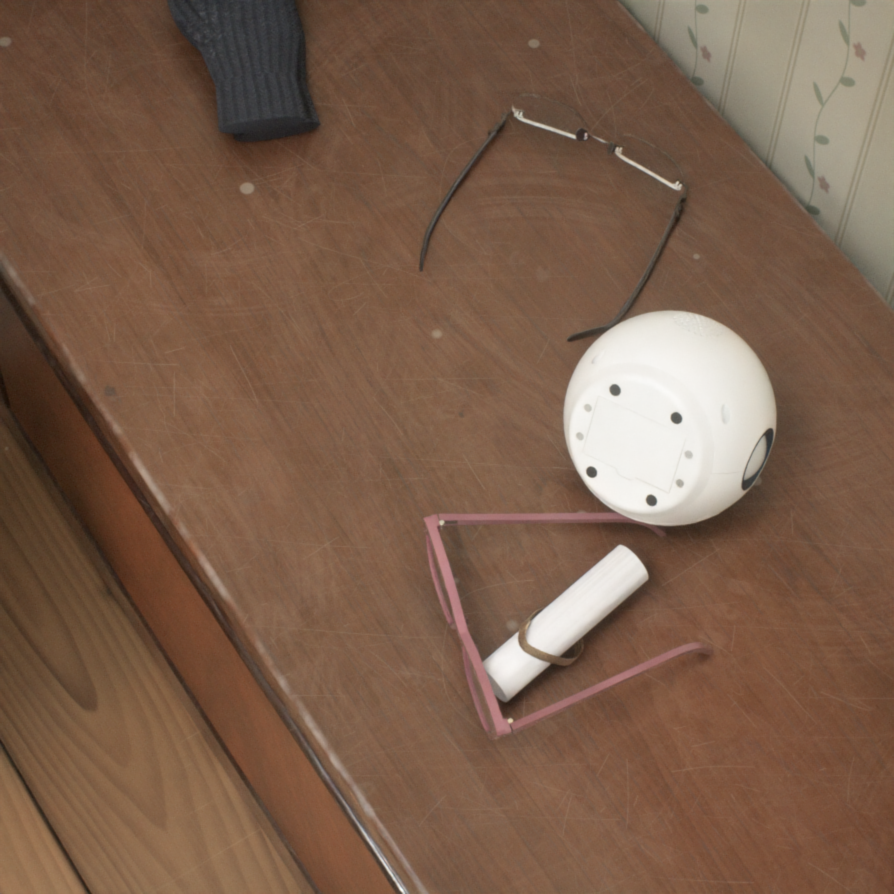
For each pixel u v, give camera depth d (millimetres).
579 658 1257
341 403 1339
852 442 1333
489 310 1376
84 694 1785
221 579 1277
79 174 1423
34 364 1561
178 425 1329
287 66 1439
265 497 1305
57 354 1367
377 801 1210
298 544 1290
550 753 1227
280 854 1662
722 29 1512
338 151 1436
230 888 1705
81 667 1797
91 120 1445
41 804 1737
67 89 1458
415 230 1406
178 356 1354
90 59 1471
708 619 1271
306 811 1455
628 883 1190
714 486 1227
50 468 1719
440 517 1259
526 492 1311
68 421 1548
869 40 1363
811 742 1234
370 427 1331
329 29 1489
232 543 1289
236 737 1556
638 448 1228
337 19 1493
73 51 1475
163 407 1335
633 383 1217
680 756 1228
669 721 1238
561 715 1239
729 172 1435
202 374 1348
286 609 1268
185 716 1777
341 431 1329
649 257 1399
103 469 1516
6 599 1826
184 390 1342
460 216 1412
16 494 1877
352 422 1333
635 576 1249
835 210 1495
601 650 1260
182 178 1423
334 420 1333
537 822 1206
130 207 1410
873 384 1355
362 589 1276
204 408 1335
